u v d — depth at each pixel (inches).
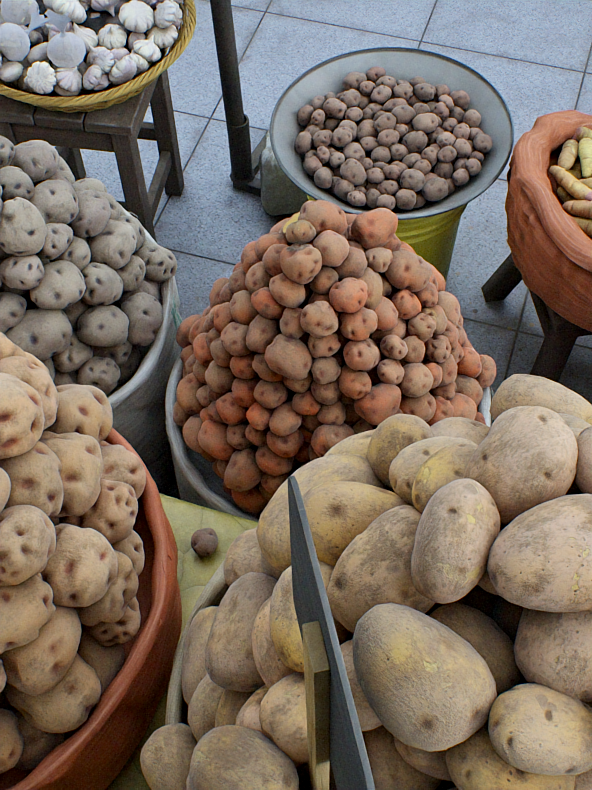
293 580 29.92
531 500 30.02
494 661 30.50
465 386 58.39
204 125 99.44
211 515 56.00
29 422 38.44
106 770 44.94
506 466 30.25
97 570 39.94
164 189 95.14
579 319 71.40
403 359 54.37
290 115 76.83
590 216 68.62
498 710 28.46
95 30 75.89
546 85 101.54
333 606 32.30
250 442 56.09
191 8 77.03
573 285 69.08
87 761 42.72
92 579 39.77
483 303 87.62
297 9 108.25
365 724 31.52
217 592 45.28
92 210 60.24
